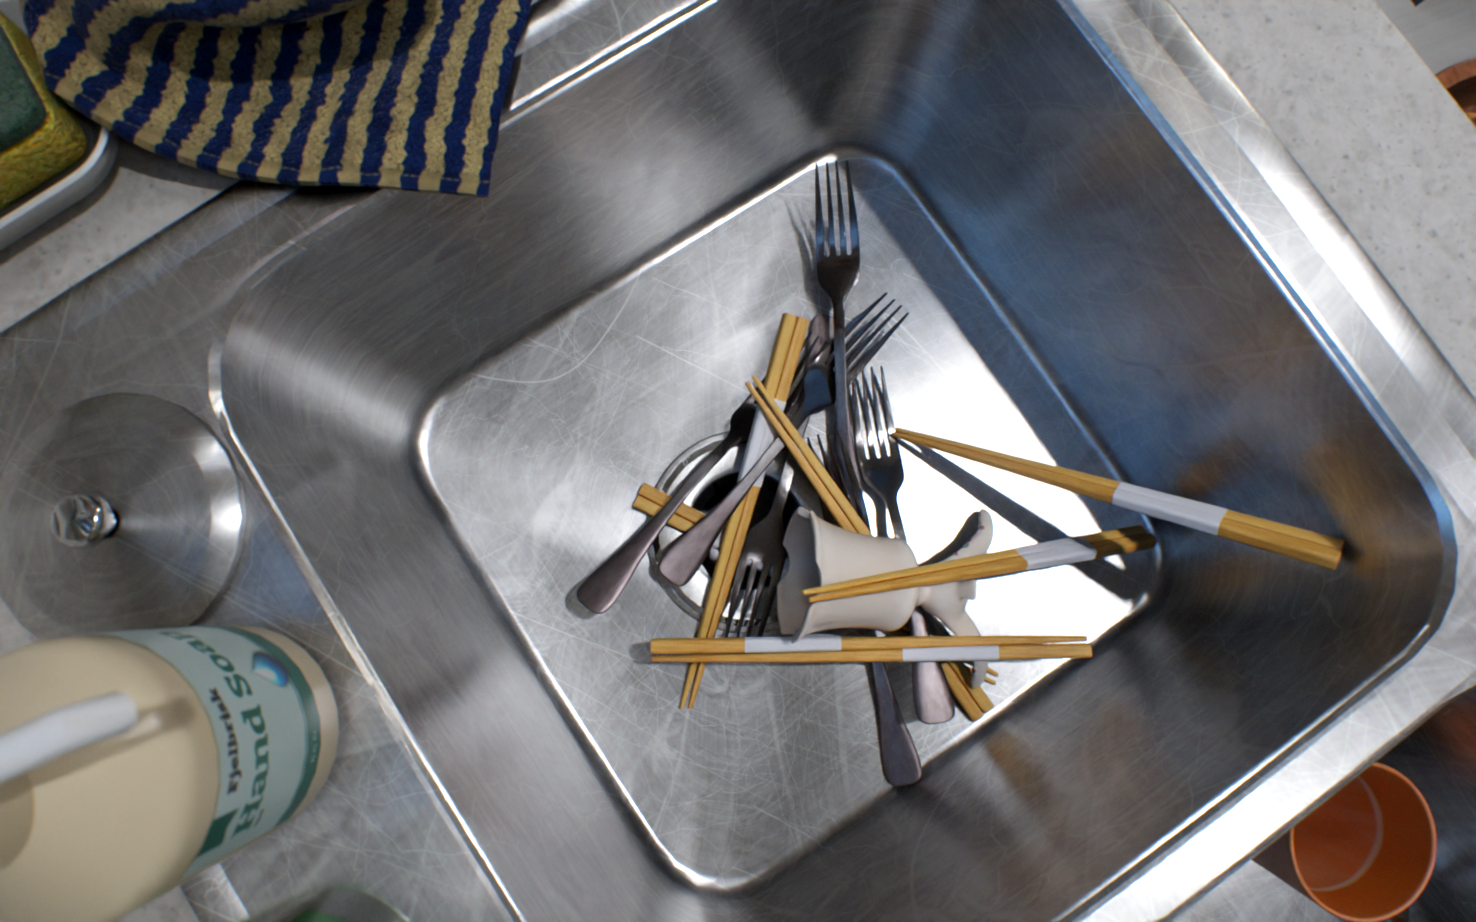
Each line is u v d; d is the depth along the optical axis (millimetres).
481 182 339
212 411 330
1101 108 373
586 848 404
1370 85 355
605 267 515
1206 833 312
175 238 337
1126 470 516
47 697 205
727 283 538
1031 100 409
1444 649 321
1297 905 490
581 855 393
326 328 395
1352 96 355
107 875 203
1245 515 404
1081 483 447
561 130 374
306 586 321
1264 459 406
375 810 310
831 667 507
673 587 511
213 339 334
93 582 312
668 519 489
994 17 398
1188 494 474
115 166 345
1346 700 321
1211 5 360
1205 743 352
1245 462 419
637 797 496
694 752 500
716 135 456
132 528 315
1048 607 513
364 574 365
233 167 329
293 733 273
